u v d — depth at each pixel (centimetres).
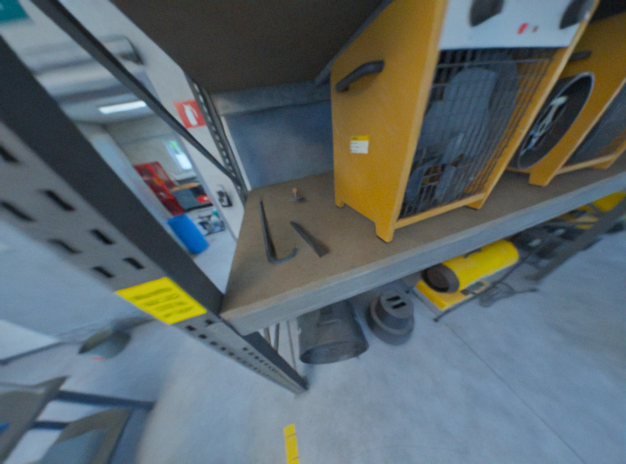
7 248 109.3
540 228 163.3
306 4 35.7
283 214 70.3
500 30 21.6
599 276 143.2
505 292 146.8
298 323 116.8
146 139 444.6
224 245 310.9
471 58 26.9
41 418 119.2
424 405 98.2
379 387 109.1
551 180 57.6
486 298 139.4
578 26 24.9
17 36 65.4
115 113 352.7
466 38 20.9
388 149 32.1
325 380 117.2
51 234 15.7
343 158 50.4
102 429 95.9
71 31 21.3
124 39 72.6
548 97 35.1
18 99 12.0
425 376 109.6
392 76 26.3
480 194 44.6
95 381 138.5
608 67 37.0
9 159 15.2
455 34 20.2
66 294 137.0
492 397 95.3
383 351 126.5
